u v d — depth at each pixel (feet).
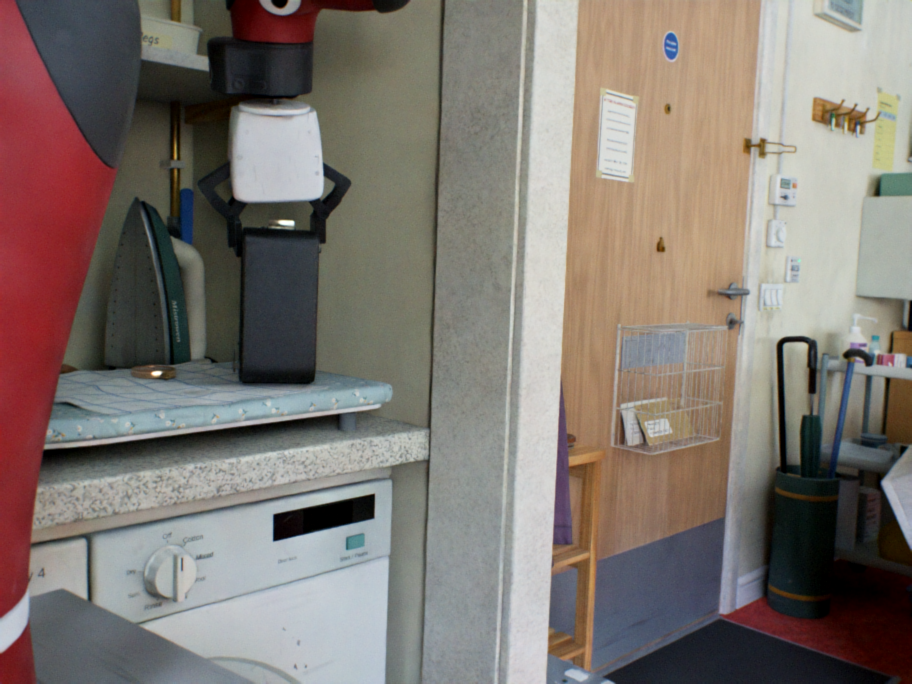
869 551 10.145
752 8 8.695
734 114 8.660
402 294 3.680
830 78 9.993
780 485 9.511
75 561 2.796
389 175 3.702
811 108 9.750
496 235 3.240
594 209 7.305
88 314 4.543
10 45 0.981
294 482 3.139
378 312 3.794
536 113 3.122
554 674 4.349
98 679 1.532
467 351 3.373
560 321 3.326
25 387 0.999
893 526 9.852
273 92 3.070
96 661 1.597
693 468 8.789
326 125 3.988
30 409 1.016
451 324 3.427
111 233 4.583
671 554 8.657
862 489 10.598
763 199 9.111
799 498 9.327
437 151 3.493
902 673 8.228
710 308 8.710
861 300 11.186
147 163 4.677
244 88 3.064
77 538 2.814
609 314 7.588
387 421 3.689
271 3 2.916
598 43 7.129
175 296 4.210
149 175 4.691
